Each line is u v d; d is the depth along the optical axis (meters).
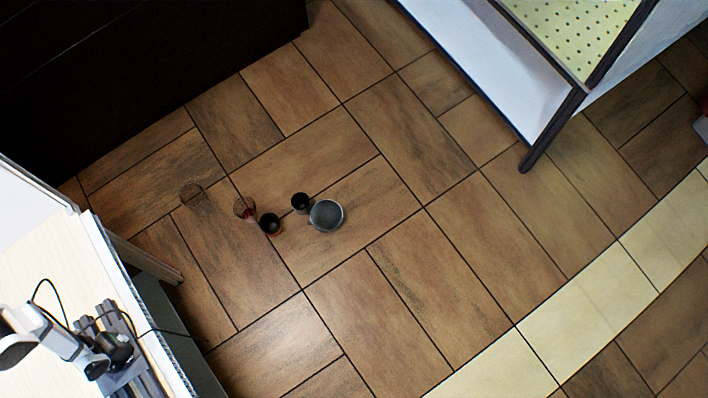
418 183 2.087
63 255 1.130
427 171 2.105
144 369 0.996
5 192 0.988
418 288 1.941
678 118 2.178
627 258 1.959
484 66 2.003
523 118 1.919
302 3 2.114
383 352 1.862
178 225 2.045
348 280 1.957
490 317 1.896
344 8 2.406
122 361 0.983
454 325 1.890
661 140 2.139
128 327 1.062
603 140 2.142
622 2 1.522
